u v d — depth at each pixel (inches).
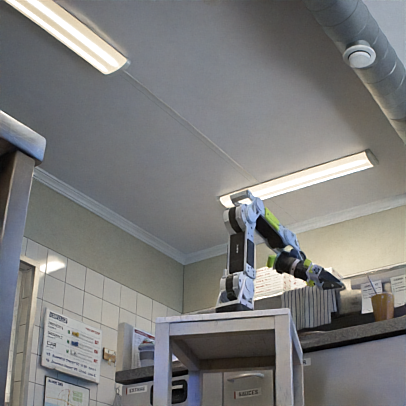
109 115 156.51
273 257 82.85
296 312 94.88
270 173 183.25
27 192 32.05
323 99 151.02
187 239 222.54
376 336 73.65
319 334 77.19
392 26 125.61
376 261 193.74
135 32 128.60
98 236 198.72
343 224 203.97
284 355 60.49
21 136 32.03
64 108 152.82
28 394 162.62
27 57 133.74
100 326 191.77
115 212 204.00
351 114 156.34
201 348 71.98
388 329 72.44
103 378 188.46
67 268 184.19
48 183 182.41
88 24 125.32
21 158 32.03
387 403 70.93
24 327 168.60
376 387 72.24
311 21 125.66
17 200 31.36
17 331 169.76
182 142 168.60
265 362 74.31
